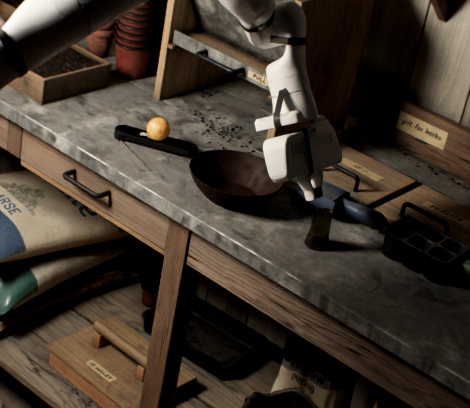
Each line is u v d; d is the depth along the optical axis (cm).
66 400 255.3
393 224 202.3
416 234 200.5
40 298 277.4
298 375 244.9
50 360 264.5
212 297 299.6
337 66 232.0
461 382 174.0
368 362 190.3
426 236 203.9
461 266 203.7
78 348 265.0
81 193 227.1
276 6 194.0
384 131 245.1
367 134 247.1
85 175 224.9
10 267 268.6
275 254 195.9
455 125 233.8
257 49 233.0
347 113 250.2
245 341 284.8
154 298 291.2
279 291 199.2
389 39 242.8
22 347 269.2
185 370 264.9
